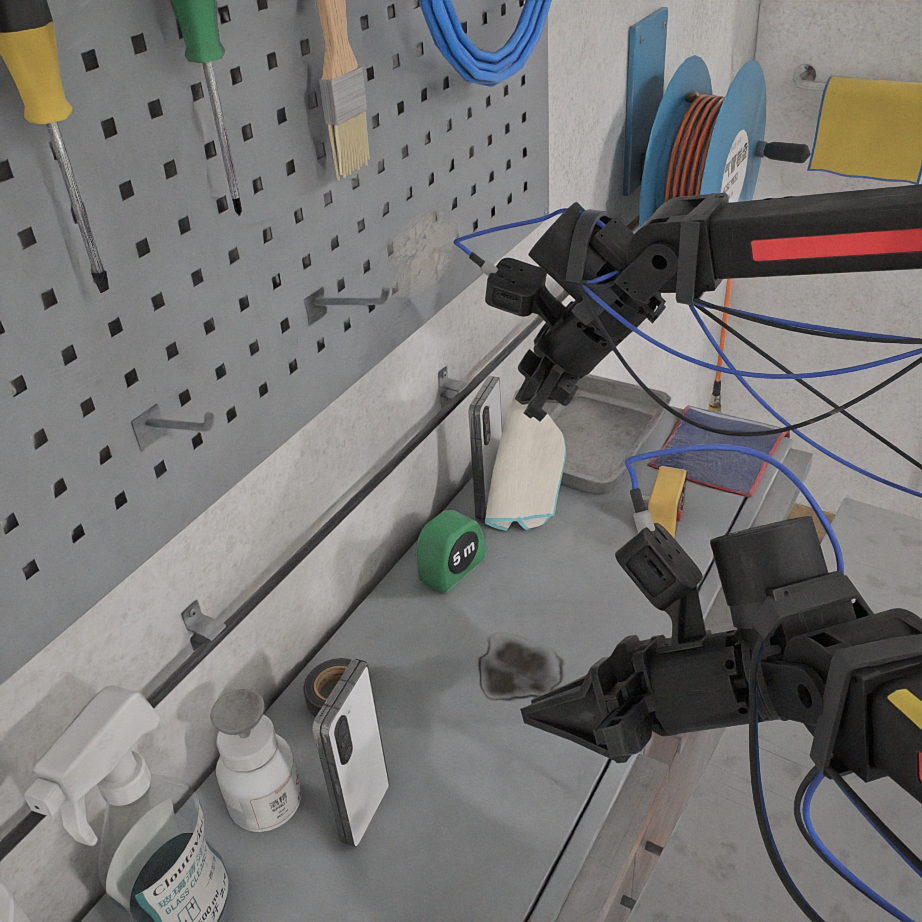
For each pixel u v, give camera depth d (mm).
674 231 747
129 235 596
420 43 849
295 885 745
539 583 996
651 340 783
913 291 1880
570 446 1181
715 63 1604
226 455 731
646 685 601
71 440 598
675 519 1014
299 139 711
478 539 1002
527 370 900
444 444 1093
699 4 1460
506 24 931
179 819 799
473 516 1089
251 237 693
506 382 1198
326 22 662
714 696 570
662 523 1020
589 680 595
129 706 591
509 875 741
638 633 932
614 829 774
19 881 685
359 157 732
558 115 1131
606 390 1253
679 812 1147
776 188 1905
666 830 1092
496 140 973
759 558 551
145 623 731
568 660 910
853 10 1667
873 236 679
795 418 2170
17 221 526
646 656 595
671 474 1042
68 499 608
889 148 1687
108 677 711
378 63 770
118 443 632
